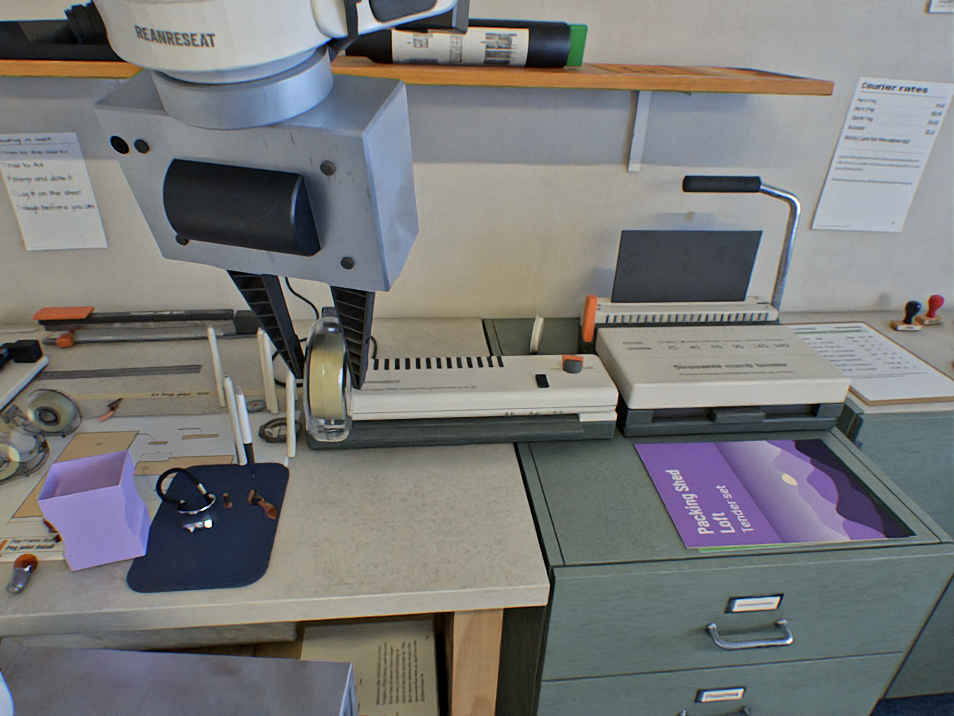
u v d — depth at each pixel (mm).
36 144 1092
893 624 835
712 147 1218
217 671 631
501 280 1308
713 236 1096
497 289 1317
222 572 706
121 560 721
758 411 952
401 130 270
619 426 973
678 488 861
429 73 866
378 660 1384
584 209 1253
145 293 1243
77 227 1165
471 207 1227
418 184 1195
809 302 1411
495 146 1176
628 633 785
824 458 931
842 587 785
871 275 1394
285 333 365
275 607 683
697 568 743
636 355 992
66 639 1320
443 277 1292
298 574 712
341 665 642
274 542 753
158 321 1181
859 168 1267
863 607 810
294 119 241
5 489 818
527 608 885
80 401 1005
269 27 207
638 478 881
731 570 747
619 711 866
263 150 249
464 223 1241
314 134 238
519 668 962
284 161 250
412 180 297
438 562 735
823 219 1310
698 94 945
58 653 642
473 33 911
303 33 216
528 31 920
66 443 908
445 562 735
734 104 1183
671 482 872
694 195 1262
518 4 1065
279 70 230
